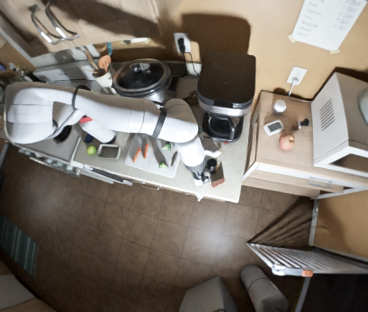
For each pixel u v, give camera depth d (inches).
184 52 30.07
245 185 61.86
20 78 49.76
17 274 63.15
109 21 13.67
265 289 33.20
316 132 28.35
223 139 29.35
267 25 20.94
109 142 34.15
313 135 29.49
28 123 8.85
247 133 30.49
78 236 65.58
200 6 21.08
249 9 19.44
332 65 22.41
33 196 76.17
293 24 19.08
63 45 17.37
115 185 70.19
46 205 73.02
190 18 23.56
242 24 22.24
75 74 40.29
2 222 74.93
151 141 32.69
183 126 13.81
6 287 48.49
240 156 29.42
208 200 62.47
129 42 30.78
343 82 21.11
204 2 20.28
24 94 8.24
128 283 56.56
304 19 17.46
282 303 28.43
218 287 43.20
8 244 69.58
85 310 54.13
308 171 28.34
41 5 11.37
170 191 65.79
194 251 57.43
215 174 29.17
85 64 36.55
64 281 59.55
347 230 33.38
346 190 35.50
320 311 40.42
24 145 40.31
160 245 59.91
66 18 13.28
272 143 31.24
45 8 10.73
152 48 31.74
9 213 76.06
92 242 63.89
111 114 11.68
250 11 19.70
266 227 55.80
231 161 29.42
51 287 59.10
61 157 36.04
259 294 32.66
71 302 55.87
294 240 52.24
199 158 19.58
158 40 29.44
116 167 32.63
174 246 59.07
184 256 57.36
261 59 27.69
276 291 31.10
